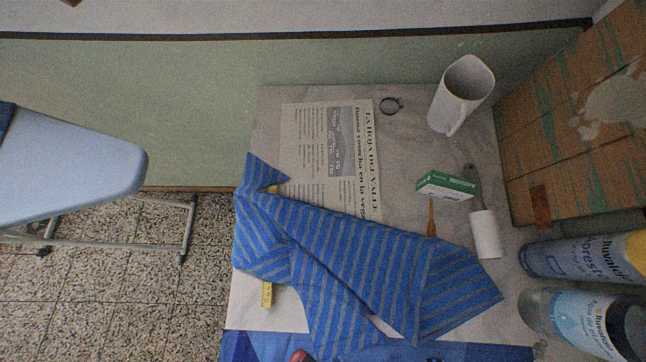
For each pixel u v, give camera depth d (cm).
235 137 85.7
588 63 36.8
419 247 44.9
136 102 68.8
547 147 41.3
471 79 46.9
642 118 30.8
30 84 64.3
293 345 43.5
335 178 51.5
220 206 145.0
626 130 32.1
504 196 48.9
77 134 56.7
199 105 69.0
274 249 46.4
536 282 44.2
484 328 42.6
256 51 51.1
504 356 41.2
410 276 44.6
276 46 49.7
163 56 53.3
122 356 125.4
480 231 43.9
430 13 42.5
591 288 41.8
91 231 145.2
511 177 47.7
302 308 45.2
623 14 33.7
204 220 143.1
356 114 55.5
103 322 130.5
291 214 47.7
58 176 53.8
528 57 50.7
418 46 48.6
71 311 133.1
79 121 79.7
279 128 56.3
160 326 128.1
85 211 149.0
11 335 131.6
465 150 52.1
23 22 48.0
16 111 59.2
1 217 51.8
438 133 53.6
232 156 101.0
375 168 51.6
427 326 42.8
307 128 55.3
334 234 47.2
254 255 47.1
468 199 49.1
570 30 45.4
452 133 45.8
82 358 126.3
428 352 42.0
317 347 42.8
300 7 42.2
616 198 32.4
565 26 44.6
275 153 54.5
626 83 32.5
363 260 45.8
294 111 56.7
